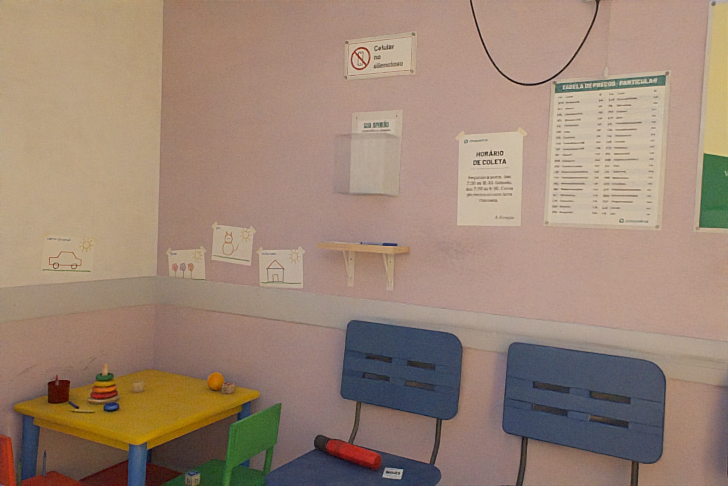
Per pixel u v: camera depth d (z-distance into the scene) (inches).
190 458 102.02
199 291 100.18
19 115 83.75
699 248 65.45
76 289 91.97
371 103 84.70
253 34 94.77
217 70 98.45
